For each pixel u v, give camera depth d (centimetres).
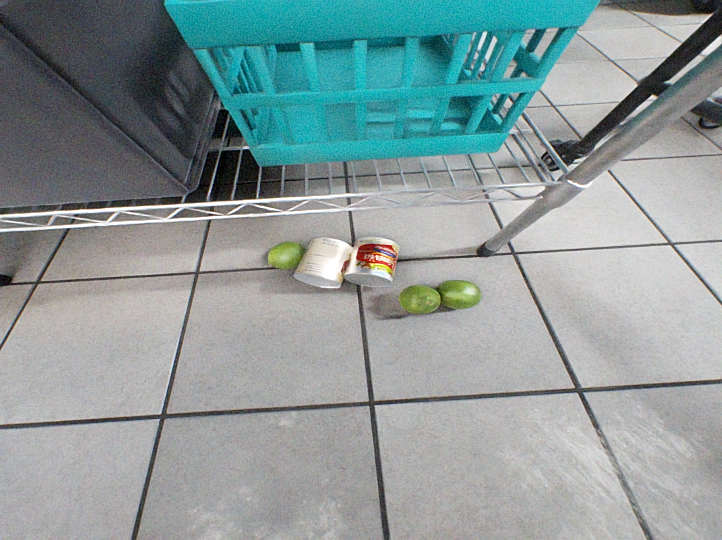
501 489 30.6
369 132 30.4
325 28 16.8
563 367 37.1
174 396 36.6
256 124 27.6
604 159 22.7
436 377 36.9
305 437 33.7
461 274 44.9
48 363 39.3
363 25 16.8
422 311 36.8
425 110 32.3
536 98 71.3
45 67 14.5
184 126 26.9
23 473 32.7
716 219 49.3
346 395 36.0
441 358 38.1
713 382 35.8
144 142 21.2
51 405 36.4
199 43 17.2
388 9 16.1
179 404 36.1
